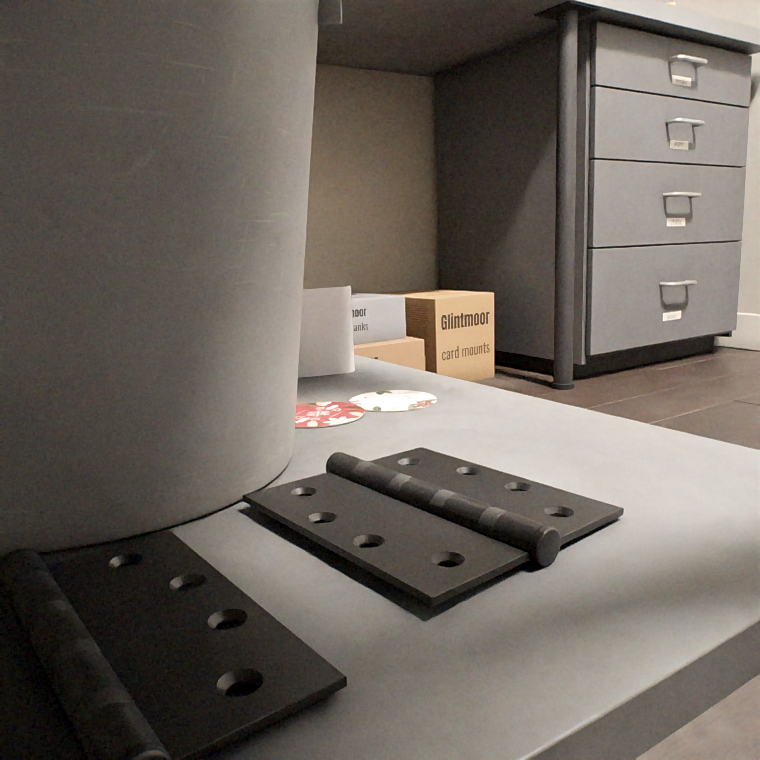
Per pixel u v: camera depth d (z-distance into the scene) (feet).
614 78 4.615
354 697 0.536
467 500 0.820
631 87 4.719
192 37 0.738
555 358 4.769
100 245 0.732
